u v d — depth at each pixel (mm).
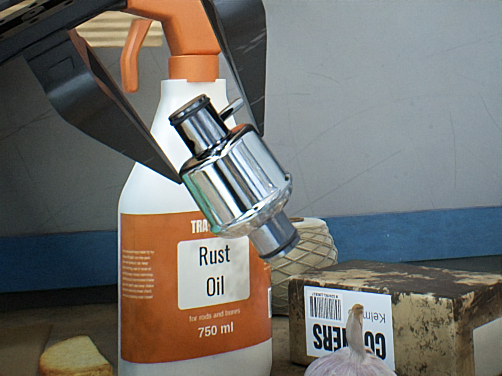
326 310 576
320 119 898
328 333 574
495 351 548
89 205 837
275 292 725
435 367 520
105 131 352
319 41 909
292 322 595
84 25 629
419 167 914
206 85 559
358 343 468
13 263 777
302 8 910
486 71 945
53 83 336
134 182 532
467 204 920
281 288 723
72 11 335
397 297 541
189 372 511
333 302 573
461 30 945
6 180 824
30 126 835
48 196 830
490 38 952
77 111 336
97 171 843
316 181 888
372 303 553
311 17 911
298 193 883
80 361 570
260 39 366
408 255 856
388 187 904
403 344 536
